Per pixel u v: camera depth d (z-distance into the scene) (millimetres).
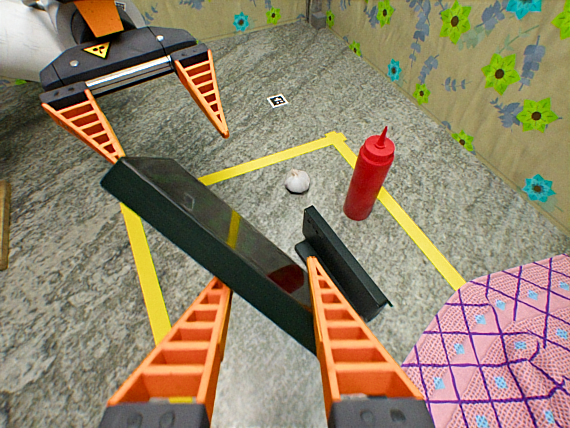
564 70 473
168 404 103
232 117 745
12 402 408
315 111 760
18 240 548
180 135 708
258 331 461
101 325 465
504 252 538
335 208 591
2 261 511
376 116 749
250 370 430
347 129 722
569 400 391
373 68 871
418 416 102
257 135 709
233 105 772
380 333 459
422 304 485
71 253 534
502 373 424
